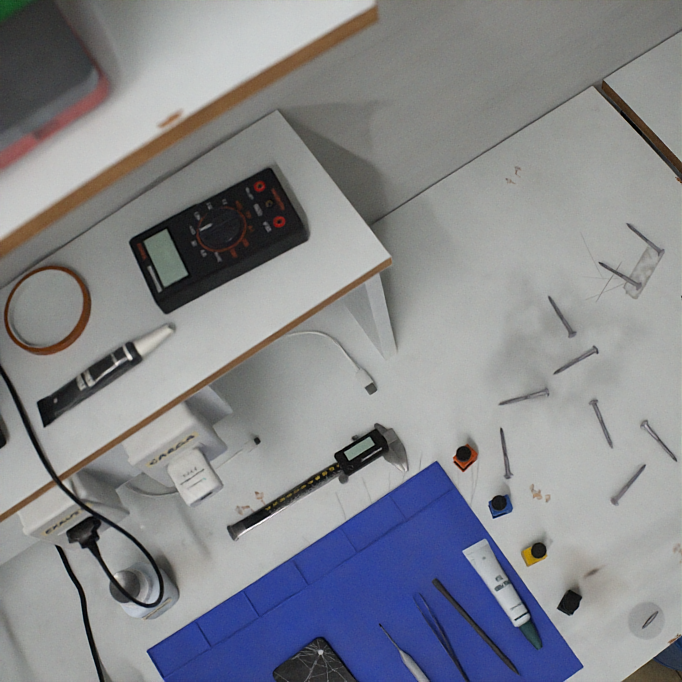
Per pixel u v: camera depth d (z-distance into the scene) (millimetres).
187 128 438
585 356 1100
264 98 856
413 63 951
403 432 1102
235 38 443
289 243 809
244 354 799
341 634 1025
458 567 1037
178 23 452
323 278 810
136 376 798
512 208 1188
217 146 875
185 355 800
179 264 796
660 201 1168
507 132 1215
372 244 816
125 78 443
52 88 427
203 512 1095
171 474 837
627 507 1039
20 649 1059
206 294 818
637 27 1175
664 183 1176
